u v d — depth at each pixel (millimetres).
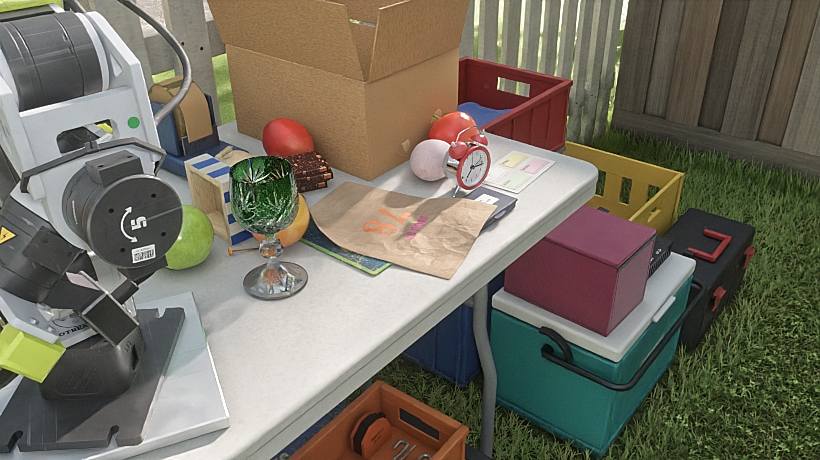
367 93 976
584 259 1330
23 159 399
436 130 1065
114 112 430
